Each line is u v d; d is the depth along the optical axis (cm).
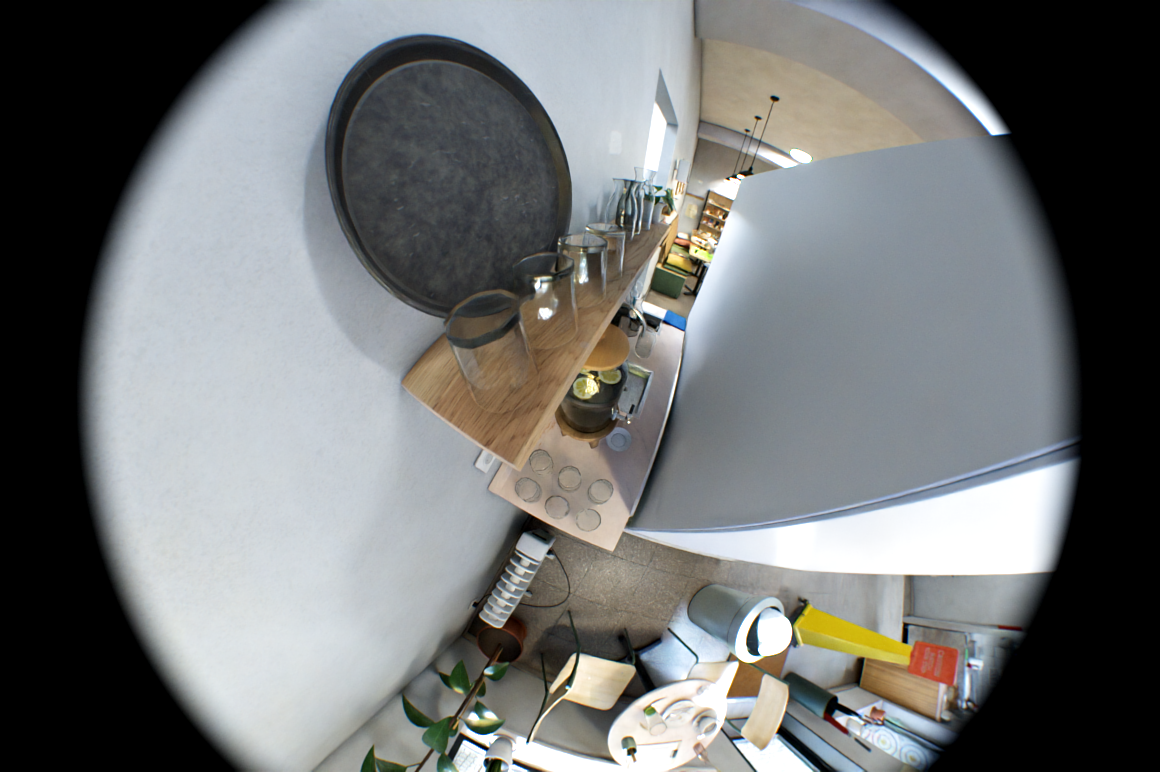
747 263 41.4
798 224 17.0
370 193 6.6
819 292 14.2
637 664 68.5
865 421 7.1
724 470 30.2
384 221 9.1
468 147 10.7
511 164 16.2
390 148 5.4
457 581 56.2
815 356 15.0
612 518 63.2
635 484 69.1
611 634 93.5
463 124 8.4
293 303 6.2
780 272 24.3
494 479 62.0
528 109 11.6
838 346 11.2
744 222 45.0
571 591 113.1
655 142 132.9
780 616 43.9
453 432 37.6
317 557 9.7
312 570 8.4
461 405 20.8
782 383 21.4
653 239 49.9
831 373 12.1
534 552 81.1
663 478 62.3
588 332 26.6
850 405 9.0
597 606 106.9
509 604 67.2
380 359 18.0
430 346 25.4
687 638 85.8
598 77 12.8
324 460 12.3
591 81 13.1
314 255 6.2
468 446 44.3
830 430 10.9
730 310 51.3
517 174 18.0
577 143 24.5
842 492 7.5
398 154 6.3
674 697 29.7
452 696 29.4
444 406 20.6
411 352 22.4
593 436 64.1
